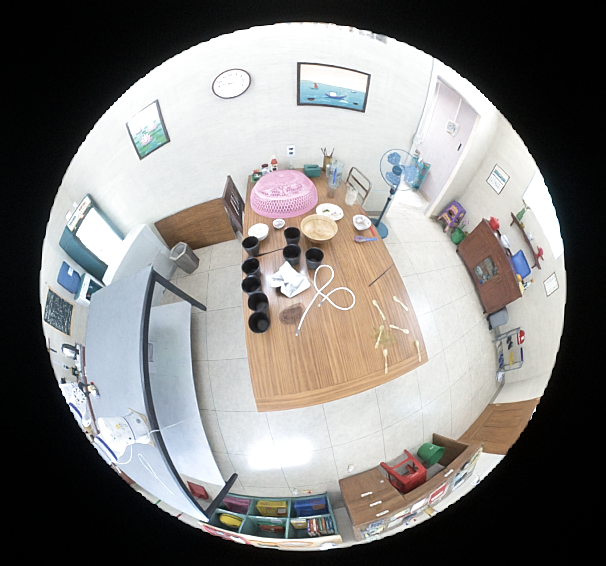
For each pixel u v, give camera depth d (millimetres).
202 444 690
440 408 962
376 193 1697
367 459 815
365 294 732
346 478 682
